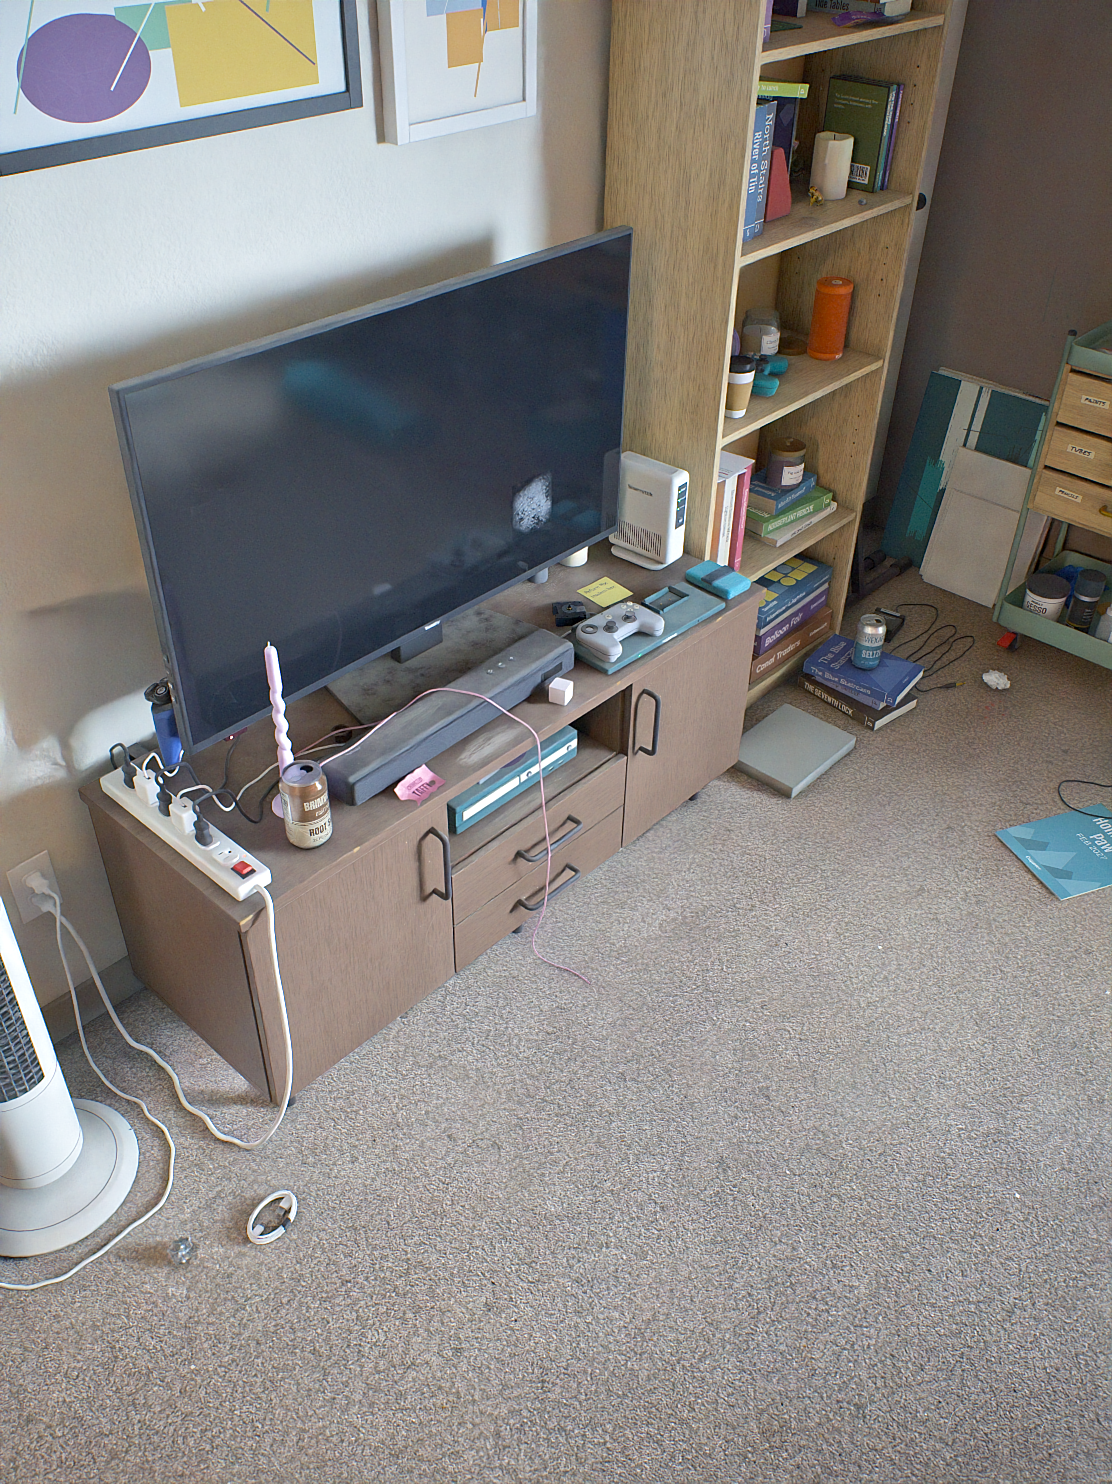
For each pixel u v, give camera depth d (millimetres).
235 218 1779
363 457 1860
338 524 1881
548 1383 1740
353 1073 2147
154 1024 2224
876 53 2431
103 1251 1881
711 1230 1925
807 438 2930
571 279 2027
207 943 1850
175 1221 1926
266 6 1654
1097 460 2773
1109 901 2496
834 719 2961
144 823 1849
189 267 1759
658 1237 1915
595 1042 2205
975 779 2792
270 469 1743
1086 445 2775
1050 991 2310
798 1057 2185
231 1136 2046
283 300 1896
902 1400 1728
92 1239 1901
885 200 2466
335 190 1881
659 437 2447
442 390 1921
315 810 1772
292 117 1744
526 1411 1710
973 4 2925
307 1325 1800
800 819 2679
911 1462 1665
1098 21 2767
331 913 1854
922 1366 1765
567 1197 1966
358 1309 1820
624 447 2521
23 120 1493
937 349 3361
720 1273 1870
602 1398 1725
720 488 2520
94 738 1985
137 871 1922
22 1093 1782
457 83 1932
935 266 3264
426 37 1856
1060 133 2920
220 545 1736
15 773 1904
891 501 3658
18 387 1652
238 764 1971
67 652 1881
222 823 1861
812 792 2750
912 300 3348
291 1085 1966
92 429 1756
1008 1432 1697
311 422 1761
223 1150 2025
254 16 1648
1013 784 2780
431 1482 1638
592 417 2217
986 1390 1740
